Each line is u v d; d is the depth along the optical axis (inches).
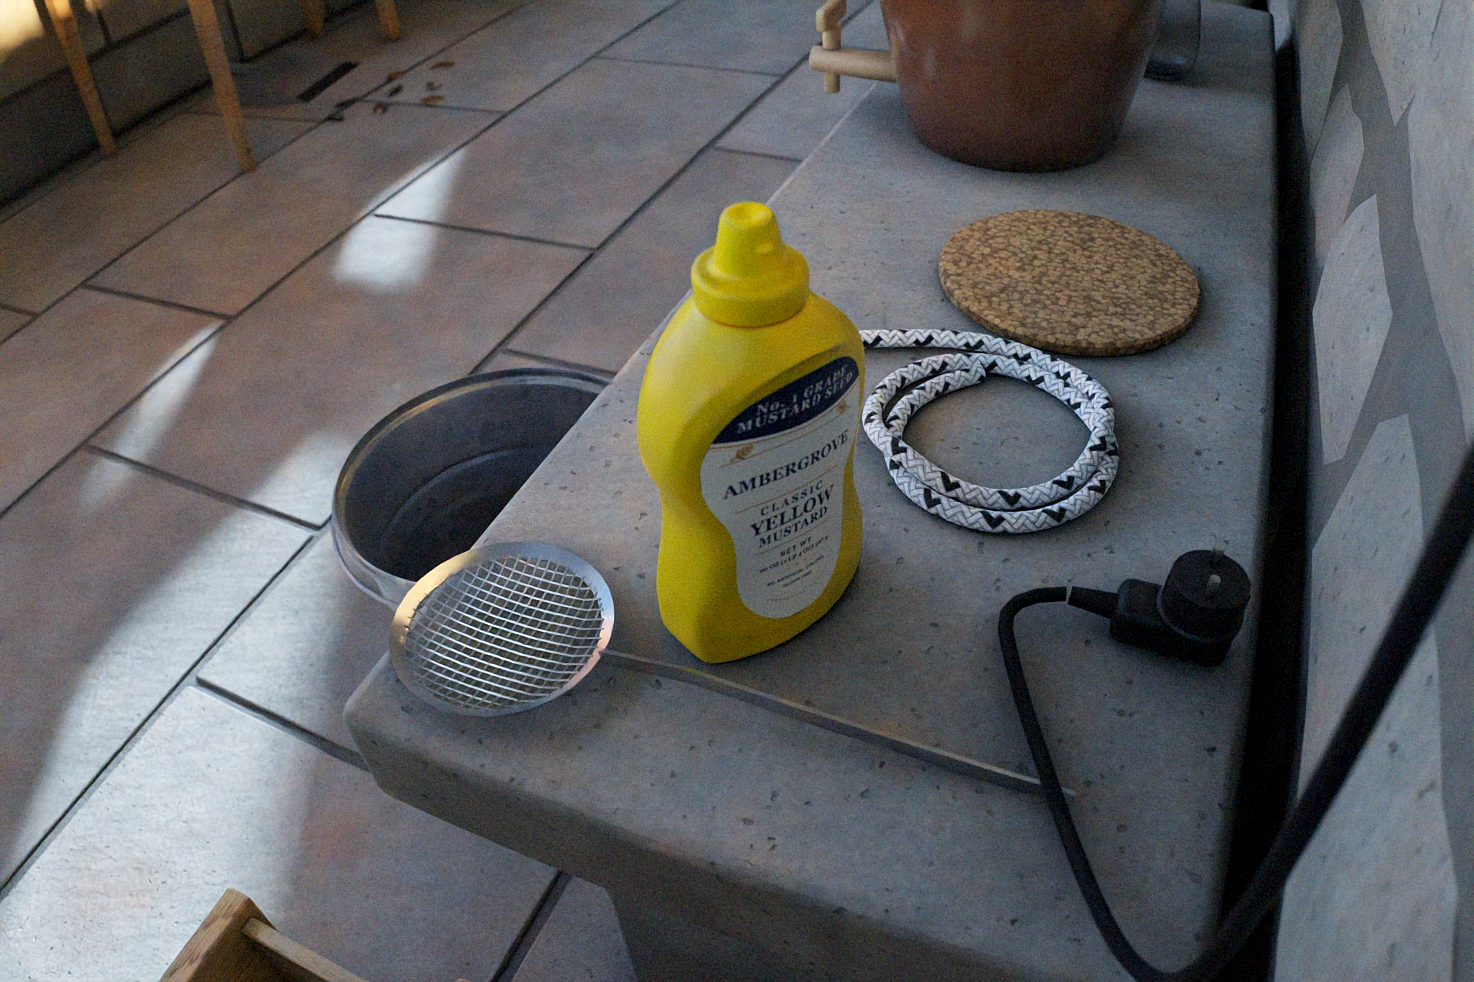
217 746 38.34
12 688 40.44
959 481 20.17
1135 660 17.51
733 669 17.79
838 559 17.96
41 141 79.72
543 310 59.85
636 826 15.70
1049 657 17.66
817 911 14.84
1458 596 10.60
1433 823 9.40
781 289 13.88
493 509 40.99
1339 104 25.58
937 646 17.96
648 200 69.59
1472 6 12.44
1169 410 22.44
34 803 36.21
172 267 67.00
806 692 17.37
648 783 16.19
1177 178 30.80
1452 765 9.47
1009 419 22.37
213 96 92.38
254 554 46.12
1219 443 21.57
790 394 14.72
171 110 90.81
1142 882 14.49
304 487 49.40
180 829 35.56
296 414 53.75
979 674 17.48
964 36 27.81
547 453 40.01
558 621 18.70
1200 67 38.19
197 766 37.64
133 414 54.64
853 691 17.35
